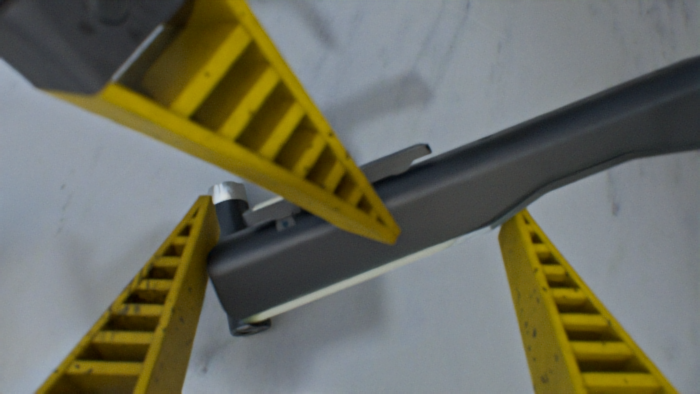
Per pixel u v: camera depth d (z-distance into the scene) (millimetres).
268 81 80
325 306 330
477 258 350
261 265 147
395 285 339
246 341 319
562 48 427
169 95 71
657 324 339
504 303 338
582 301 130
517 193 147
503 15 437
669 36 440
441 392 314
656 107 146
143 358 123
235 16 73
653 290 349
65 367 113
